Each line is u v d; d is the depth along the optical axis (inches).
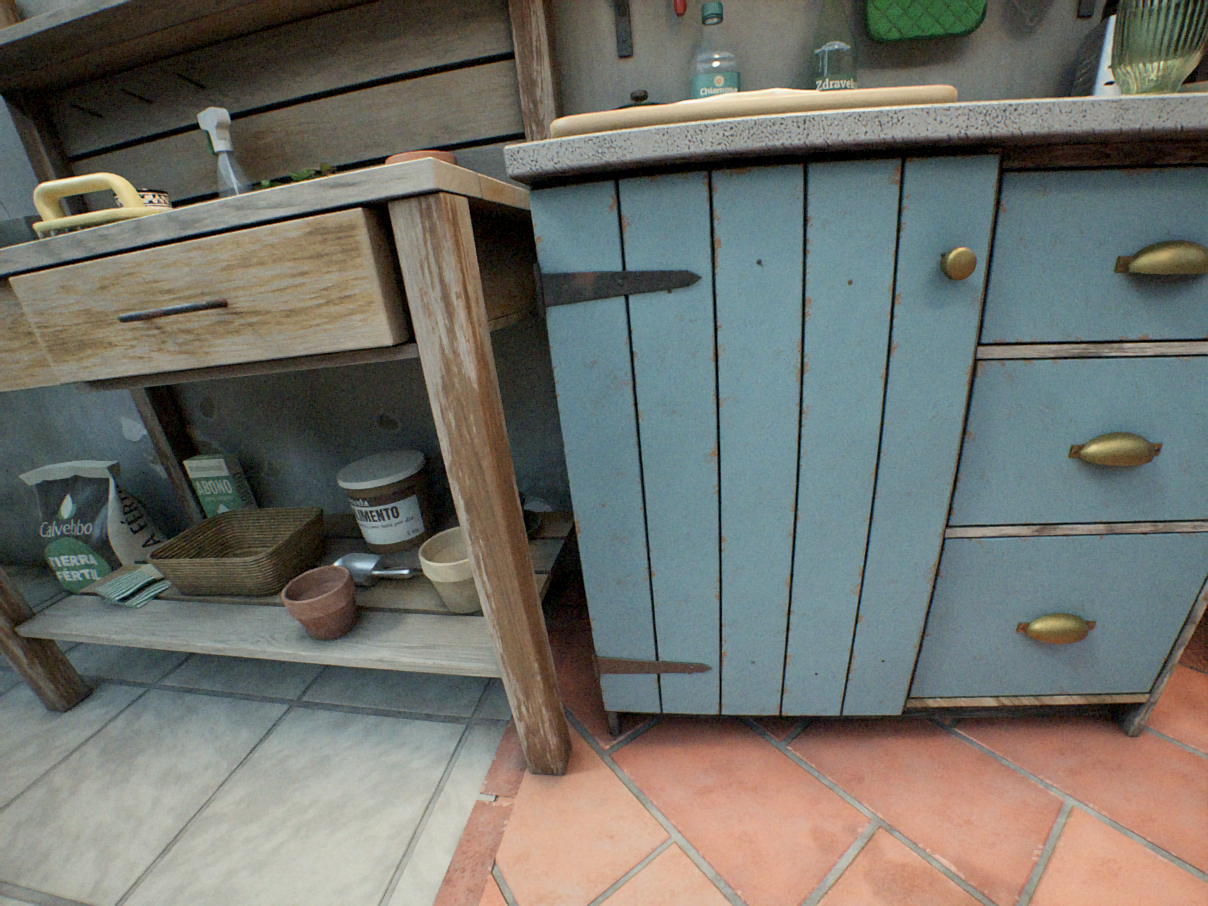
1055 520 23.43
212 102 34.92
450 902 24.28
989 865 23.48
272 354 20.86
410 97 33.54
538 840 27.19
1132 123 15.19
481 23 31.16
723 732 33.13
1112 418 21.05
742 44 30.95
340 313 19.73
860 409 21.71
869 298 19.76
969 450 22.59
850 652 27.42
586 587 27.53
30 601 54.29
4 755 33.71
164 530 56.15
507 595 25.13
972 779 27.83
